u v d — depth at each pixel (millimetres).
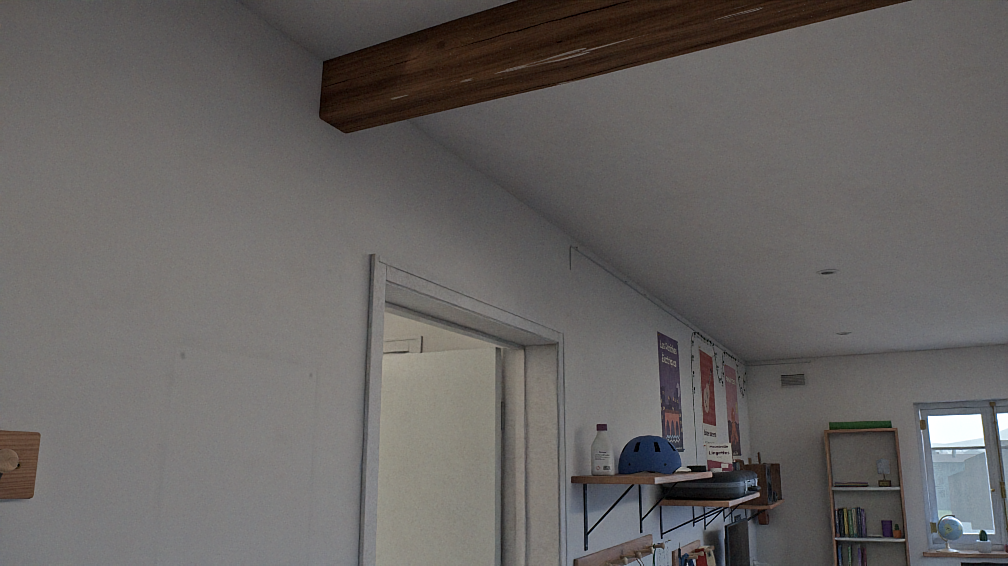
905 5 1187
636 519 2817
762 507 4390
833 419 5313
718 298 3438
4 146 828
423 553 2290
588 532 2318
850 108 1554
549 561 2134
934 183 1974
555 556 2129
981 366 4930
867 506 5057
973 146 1731
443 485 2305
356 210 1432
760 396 5592
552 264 2314
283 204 1249
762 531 5378
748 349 5056
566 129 1675
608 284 2802
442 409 2365
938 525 4865
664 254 2699
